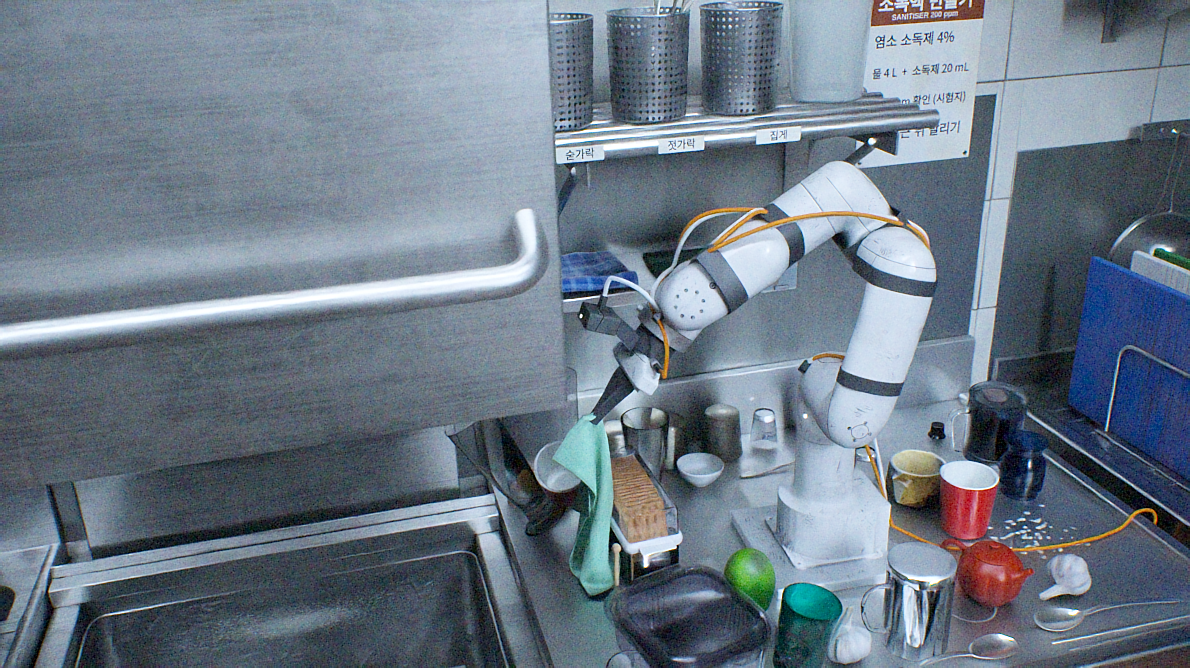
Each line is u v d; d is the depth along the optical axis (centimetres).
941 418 183.0
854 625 125.6
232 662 157.8
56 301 79.5
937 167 172.9
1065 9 168.1
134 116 76.1
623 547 137.8
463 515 159.5
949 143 171.3
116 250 79.3
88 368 82.1
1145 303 164.5
